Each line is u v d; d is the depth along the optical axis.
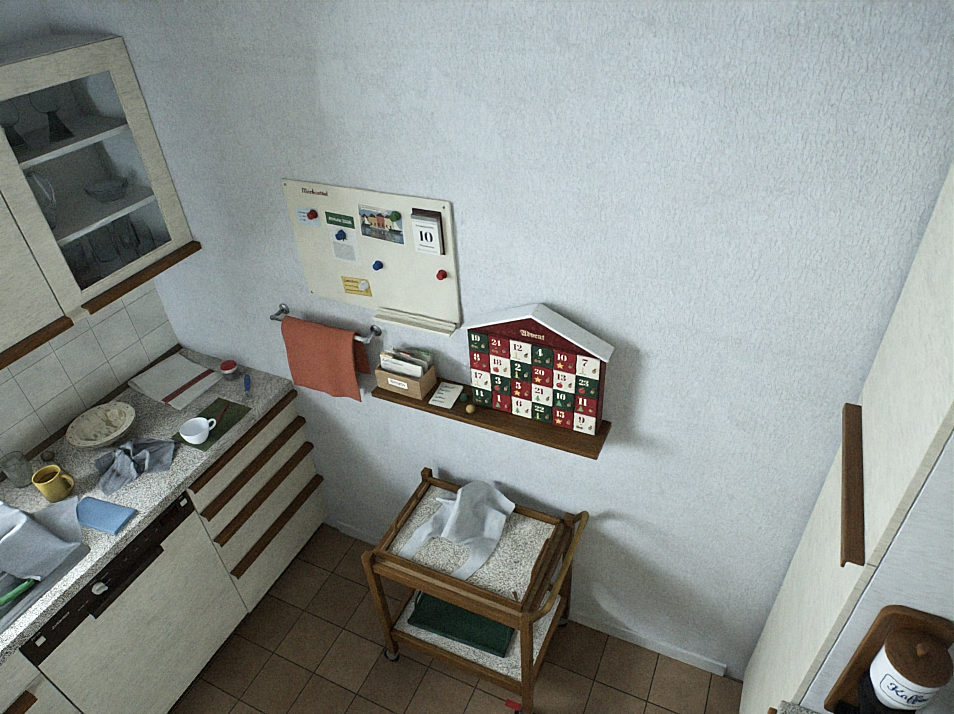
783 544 1.816
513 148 1.465
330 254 1.903
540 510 2.206
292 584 2.701
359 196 1.726
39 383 2.084
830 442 1.555
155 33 1.714
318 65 1.557
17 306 1.665
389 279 1.858
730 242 1.375
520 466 2.115
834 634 1.193
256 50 1.608
